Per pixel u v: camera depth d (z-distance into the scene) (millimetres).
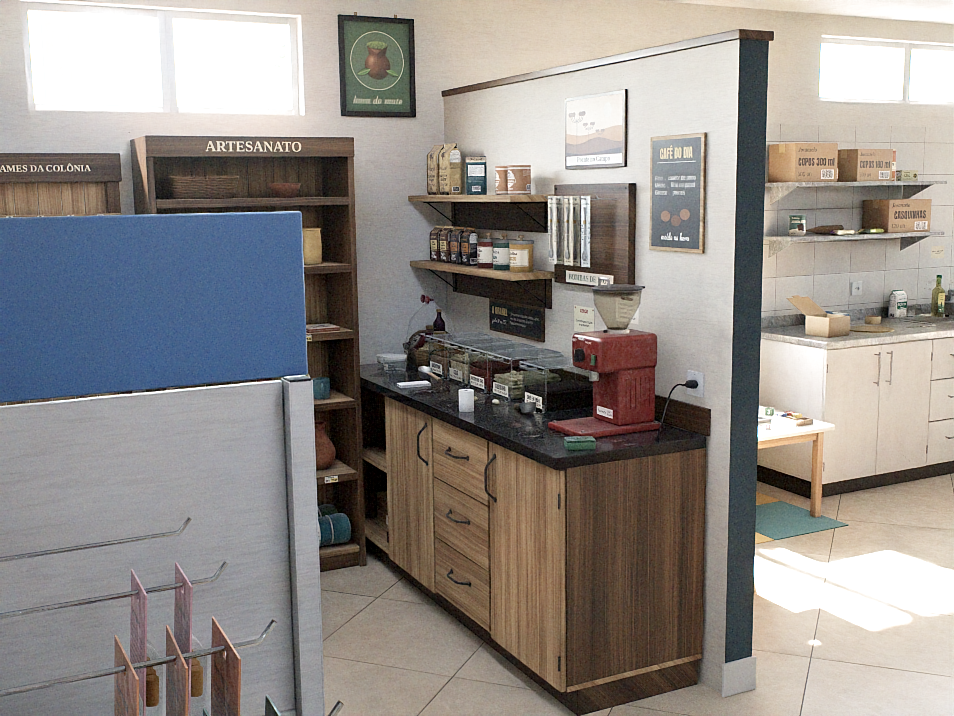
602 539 3524
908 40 6671
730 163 3469
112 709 1247
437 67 5295
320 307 5156
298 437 1284
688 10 5912
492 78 5436
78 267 1163
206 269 1225
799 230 6249
